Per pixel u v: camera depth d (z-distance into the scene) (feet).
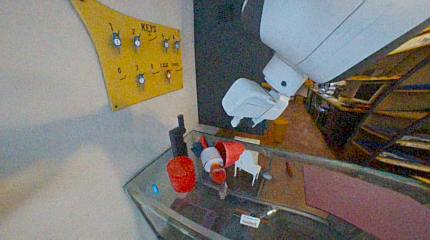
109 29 0.928
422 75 3.559
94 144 1.029
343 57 0.362
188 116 2.521
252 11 0.405
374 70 6.017
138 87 1.369
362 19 0.320
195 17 1.999
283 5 0.346
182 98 2.255
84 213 1.025
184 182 1.230
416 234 0.940
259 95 0.775
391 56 5.898
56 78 0.768
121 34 1.023
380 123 4.145
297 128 9.038
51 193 0.850
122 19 0.998
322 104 15.292
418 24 0.316
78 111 0.881
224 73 2.217
